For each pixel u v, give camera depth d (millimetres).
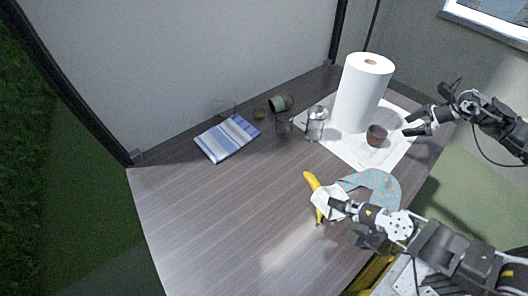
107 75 523
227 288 436
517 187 1185
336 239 502
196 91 751
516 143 340
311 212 559
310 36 966
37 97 1959
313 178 605
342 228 521
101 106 559
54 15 363
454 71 1329
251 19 711
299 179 638
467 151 1492
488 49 1054
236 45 740
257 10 702
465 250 259
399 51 1625
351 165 664
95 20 429
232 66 787
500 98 1113
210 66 725
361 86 611
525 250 276
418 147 700
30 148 1501
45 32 369
